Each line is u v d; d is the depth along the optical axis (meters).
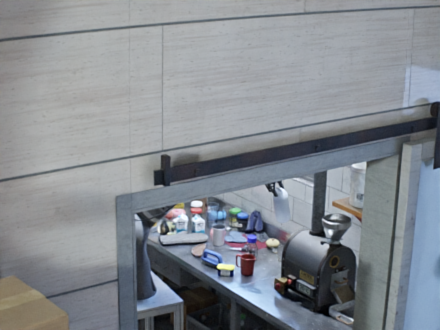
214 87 2.213
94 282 2.144
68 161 2.014
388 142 2.665
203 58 2.169
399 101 2.654
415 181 2.718
